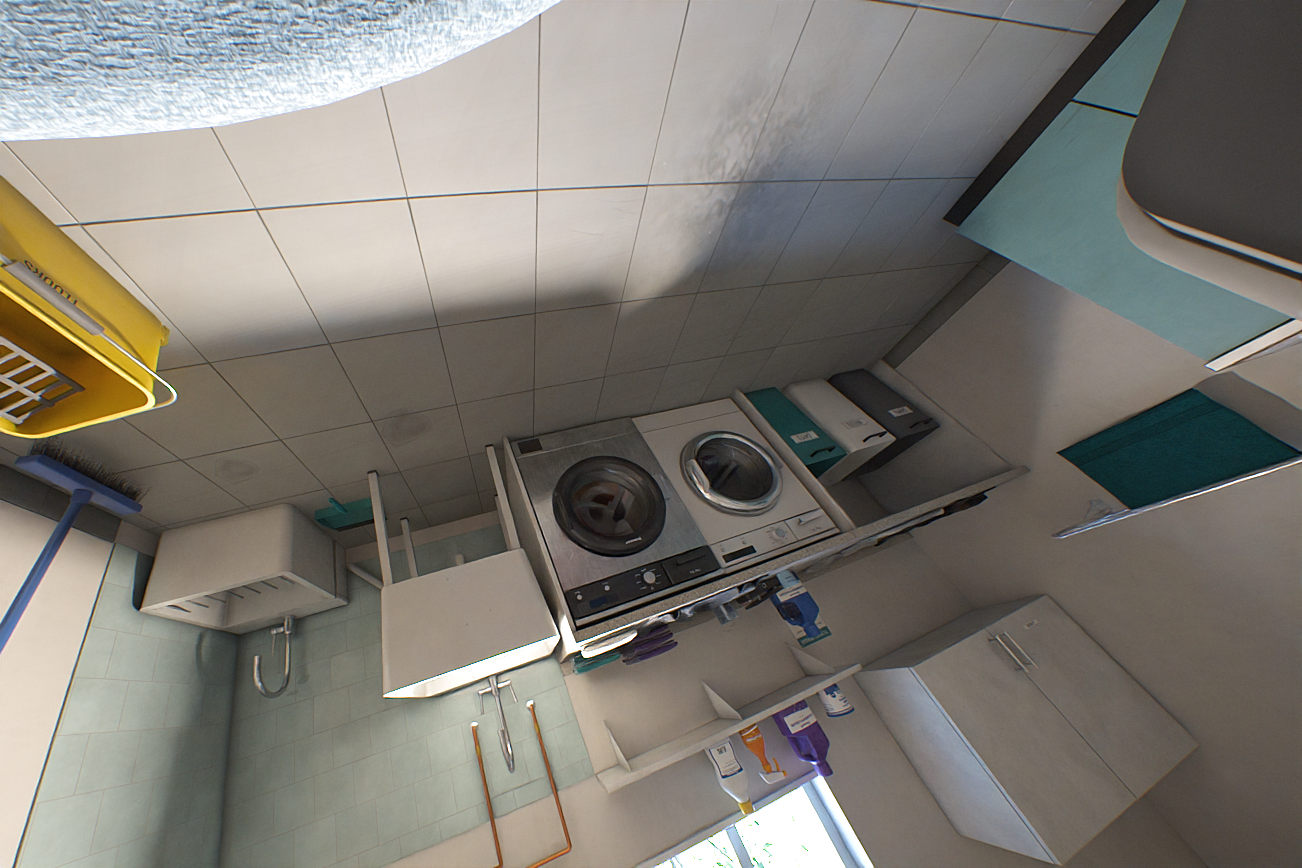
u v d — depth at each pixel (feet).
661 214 2.997
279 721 4.565
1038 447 4.849
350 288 2.708
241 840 3.928
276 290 2.551
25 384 1.995
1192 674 4.065
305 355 3.022
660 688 5.078
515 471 4.512
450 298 3.032
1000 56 2.743
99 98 0.205
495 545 6.103
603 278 3.336
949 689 4.288
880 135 2.991
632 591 3.841
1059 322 4.400
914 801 4.489
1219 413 3.350
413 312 3.028
